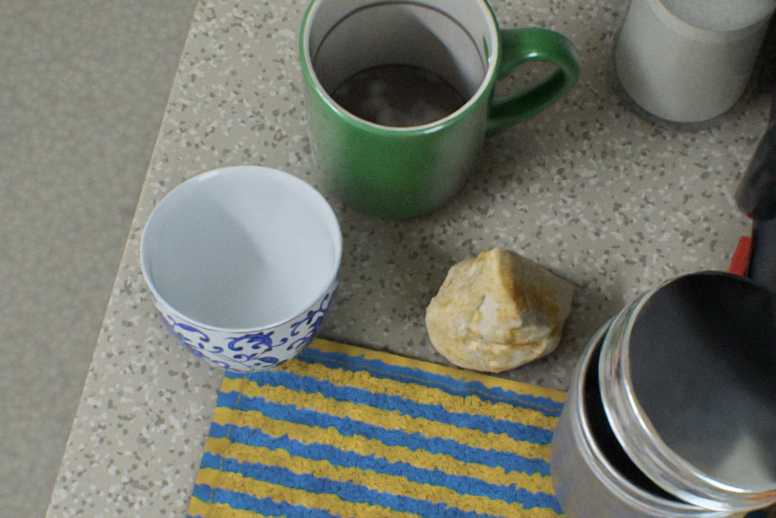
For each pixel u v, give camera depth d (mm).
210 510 744
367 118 805
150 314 778
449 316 740
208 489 747
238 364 728
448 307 740
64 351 1723
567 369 773
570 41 746
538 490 749
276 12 830
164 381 767
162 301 709
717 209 800
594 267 789
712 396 645
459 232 794
